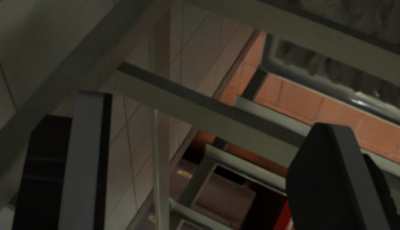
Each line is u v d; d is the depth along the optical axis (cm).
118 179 70.9
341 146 9.7
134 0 37.3
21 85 40.1
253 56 177.7
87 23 45.8
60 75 32.5
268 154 36.4
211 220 78.8
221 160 88.6
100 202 7.4
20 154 28.8
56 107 31.0
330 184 9.5
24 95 41.0
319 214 9.7
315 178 10.1
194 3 46.5
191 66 81.2
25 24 37.3
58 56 43.5
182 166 219.4
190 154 247.9
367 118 172.7
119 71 36.4
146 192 86.7
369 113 94.7
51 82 32.2
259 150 36.6
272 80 182.0
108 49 34.2
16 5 35.3
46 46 41.2
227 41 95.9
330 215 9.3
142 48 60.0
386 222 8.5
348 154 9.6
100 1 46.3
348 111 174.8
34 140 8.4
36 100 31.2
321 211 9.7
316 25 40.8
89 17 45.7
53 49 42.3
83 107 8.7
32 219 7.3
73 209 7.2
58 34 42.1
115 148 65.1
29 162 8.1
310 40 43.1
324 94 96.9
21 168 29.3
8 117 40.1
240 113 34.5
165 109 38.5
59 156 8.3
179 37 70.4
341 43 41.7
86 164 7.8
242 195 212.0
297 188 10.9
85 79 32.6
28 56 39.3
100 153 8.1
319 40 42.7
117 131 63.4
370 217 8.5
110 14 36.3
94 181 7.6
